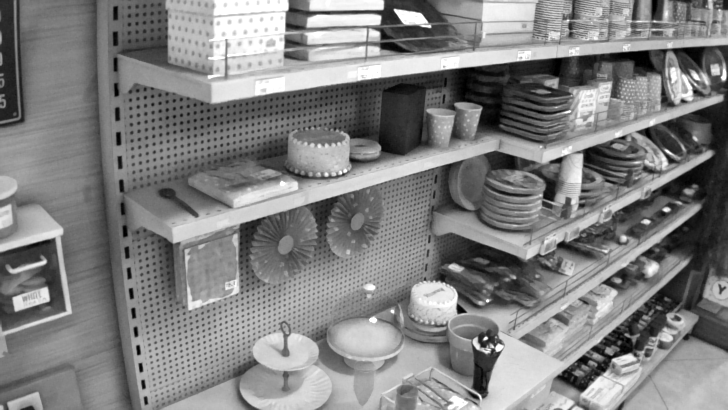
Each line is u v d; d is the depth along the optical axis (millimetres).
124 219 1335
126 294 1392
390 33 1324
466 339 1709
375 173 1521
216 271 1449
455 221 2031
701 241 3203
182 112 1358
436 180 2055
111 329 1470
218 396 1623
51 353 1367
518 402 1702
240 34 1047
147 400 1543
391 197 1926
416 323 1935
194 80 1014
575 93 1940
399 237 2012
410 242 2059
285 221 1582
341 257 1856
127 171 1307
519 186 1974
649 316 3406
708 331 3524
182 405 1574
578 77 2315
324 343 1884
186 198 1310
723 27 2873
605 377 2835
